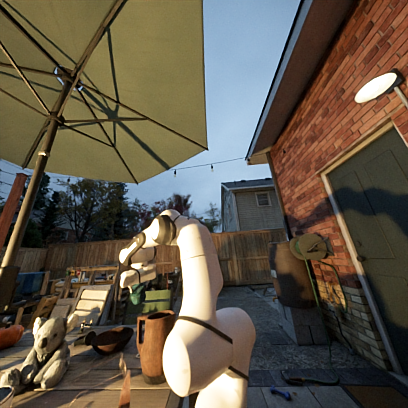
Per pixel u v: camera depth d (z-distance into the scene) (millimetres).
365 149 1499
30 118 1239
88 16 745
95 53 915
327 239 1954
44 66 1009
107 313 2713
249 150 3605
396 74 1131
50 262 6503
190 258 410
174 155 1580
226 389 326
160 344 514
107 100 1214
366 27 1325
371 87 1161
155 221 505
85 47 894
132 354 654
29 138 1368
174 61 840
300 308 2013
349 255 1721
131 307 1331
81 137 1451
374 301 1526
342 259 1763
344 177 1742
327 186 1965
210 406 311
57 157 1562
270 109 2434
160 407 409
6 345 760
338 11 1471
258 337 2127
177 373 271
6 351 736
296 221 2628
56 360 528
